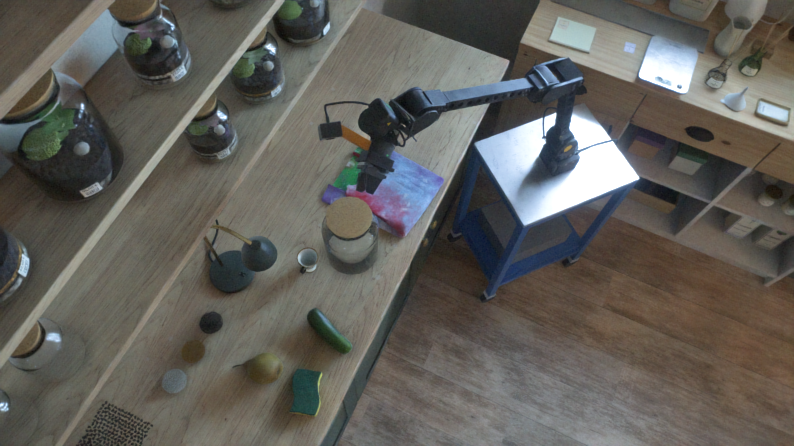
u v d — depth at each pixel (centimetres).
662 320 252.3
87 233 91.9
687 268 263.7
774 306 256.2
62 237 91.5
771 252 257.3
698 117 196.7
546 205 189.4
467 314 251.9
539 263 241.1
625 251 266.9
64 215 93.3
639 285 259.5
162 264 122.0
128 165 97.7
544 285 258.6
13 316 85.6
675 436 230.6
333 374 148.1
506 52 283.5
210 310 155.0
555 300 255.5
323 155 177.8
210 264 160.9
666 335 249.3
